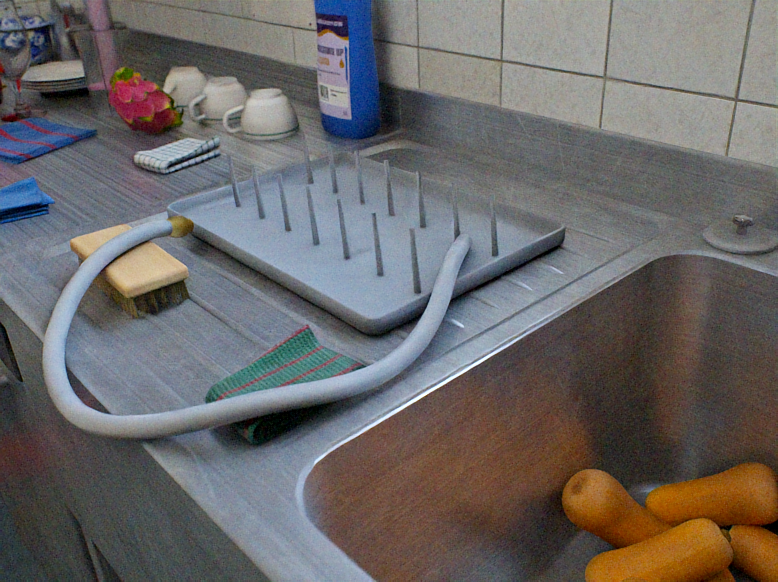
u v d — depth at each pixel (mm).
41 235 822
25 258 766
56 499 991
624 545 706
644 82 815
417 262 656
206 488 458
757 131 744
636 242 755
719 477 734
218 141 1034
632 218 807
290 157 1024
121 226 747
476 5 950
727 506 719
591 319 668
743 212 729
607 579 669
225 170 988
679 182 808
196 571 535
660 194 830
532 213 776
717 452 779
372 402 530
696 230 759
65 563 1156
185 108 1264
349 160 980
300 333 575
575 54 868
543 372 640
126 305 657
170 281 657
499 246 748
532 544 720
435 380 550
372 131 1080
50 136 1137
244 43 1384
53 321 606
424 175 952
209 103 1176
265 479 465
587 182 889
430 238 771
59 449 782
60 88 1376
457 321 631
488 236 770
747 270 693
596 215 818
